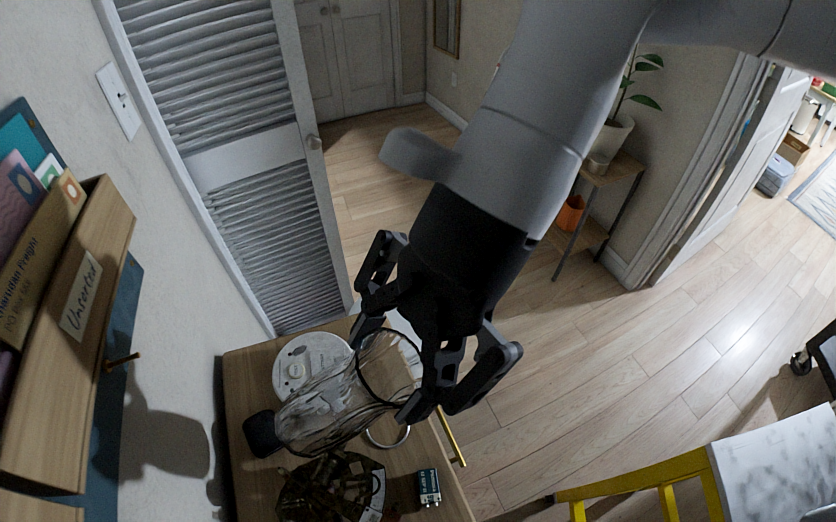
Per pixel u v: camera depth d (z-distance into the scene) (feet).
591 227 4.749
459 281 0.595
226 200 2.616
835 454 0.721
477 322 0.618
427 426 1.439
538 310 4.556
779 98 2.355
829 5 0.216
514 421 3.504
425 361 0.669
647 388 3.426
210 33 1.886
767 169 5.344
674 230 3.604
